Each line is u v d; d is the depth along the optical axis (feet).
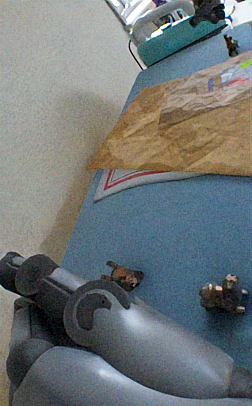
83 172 2.098
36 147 1.751
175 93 1.602
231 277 0.562
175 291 0.790
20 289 0.299
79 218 1.391
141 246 0.999
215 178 0.976
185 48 2.138
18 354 0.211
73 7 2.403
